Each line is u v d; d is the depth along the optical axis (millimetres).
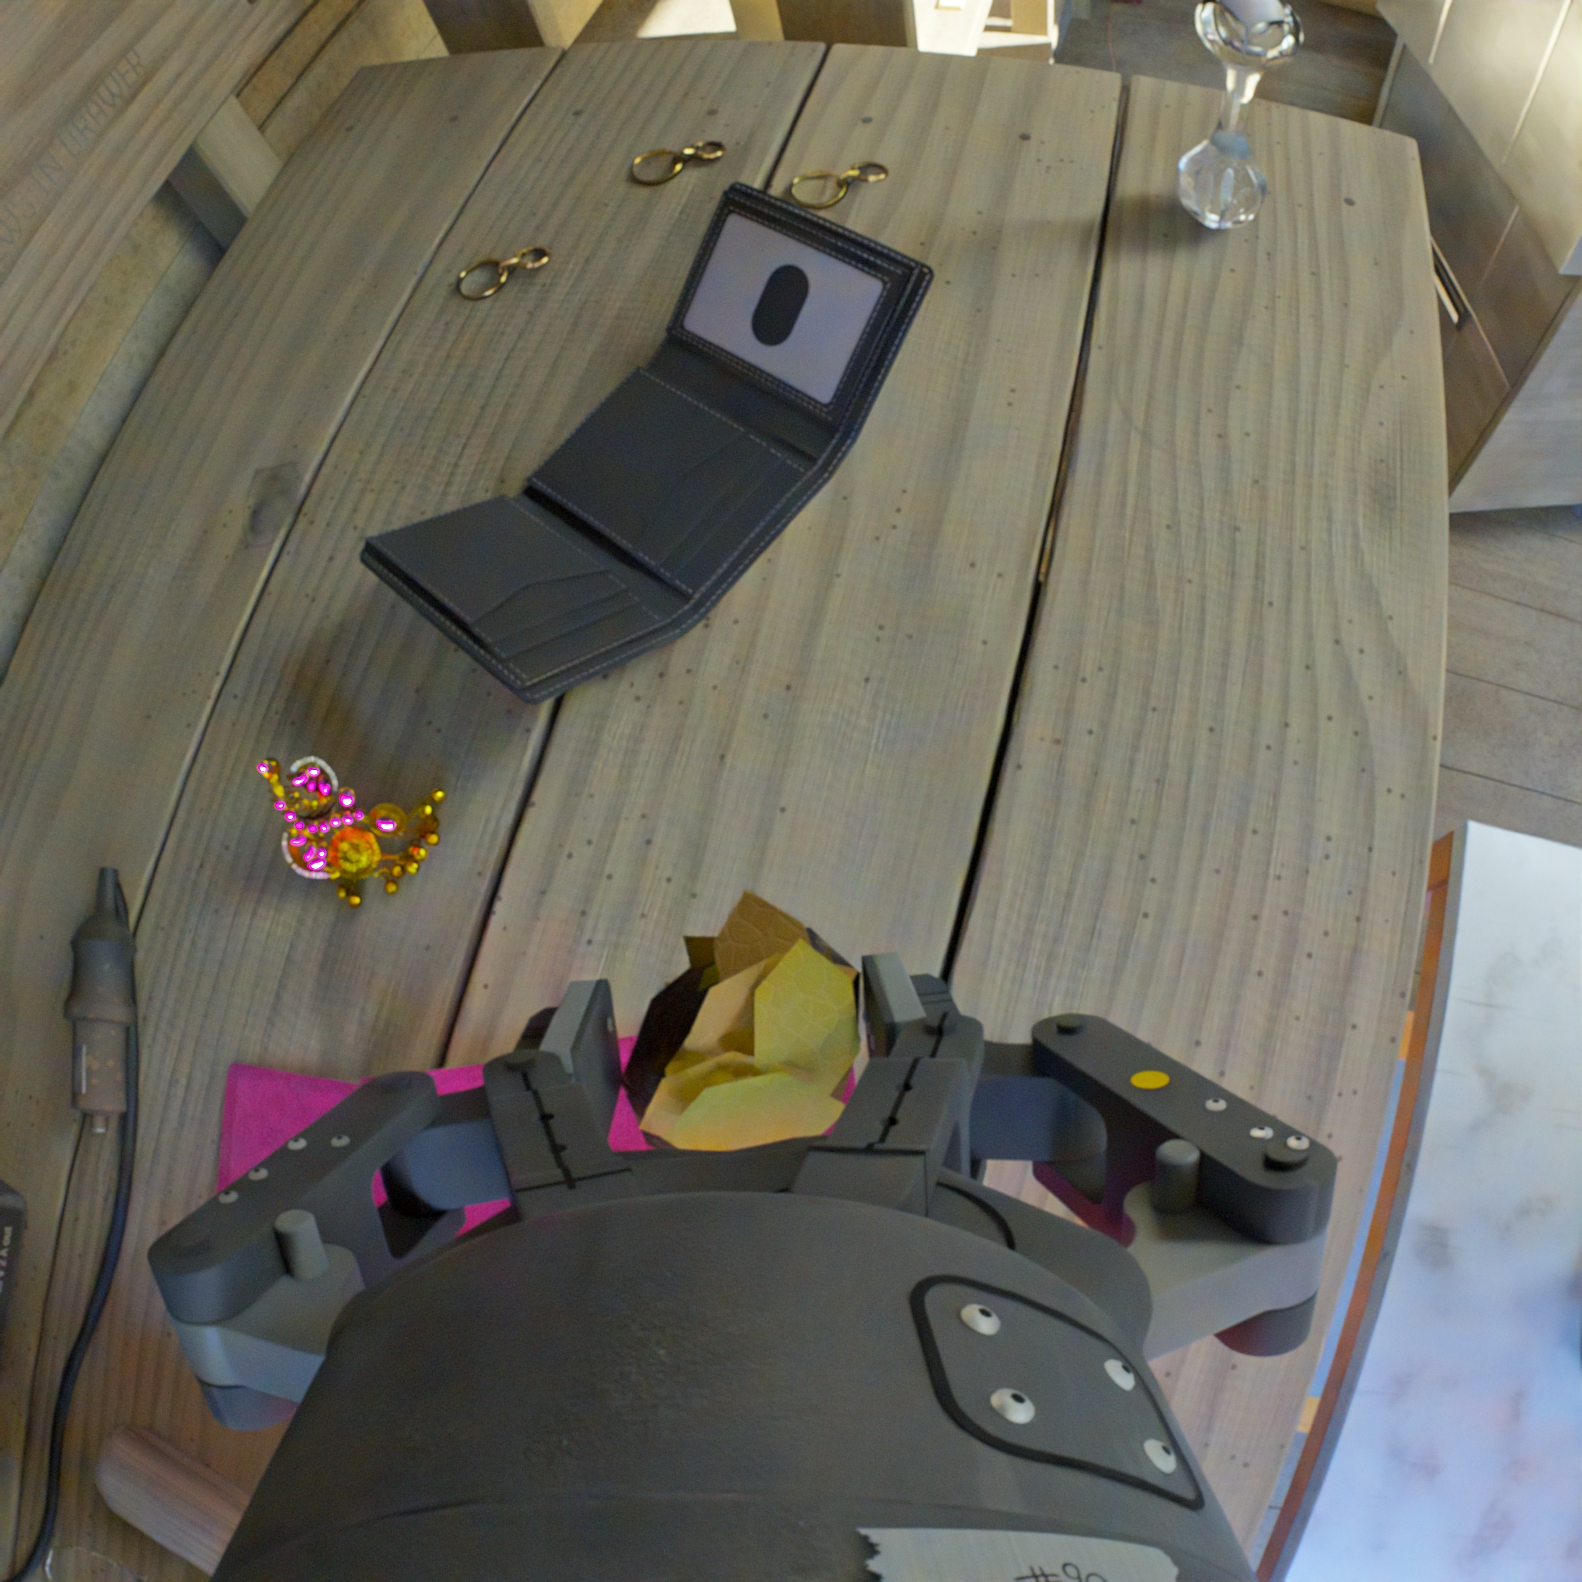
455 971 308
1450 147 835
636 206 390
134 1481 239
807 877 299
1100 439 325
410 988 308
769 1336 54
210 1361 100
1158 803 288
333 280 411
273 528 372
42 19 276
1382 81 1433
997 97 382
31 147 301
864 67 400
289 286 416
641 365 363
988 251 356
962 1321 58
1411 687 284
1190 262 341
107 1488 239
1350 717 285
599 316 374
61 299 346
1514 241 782
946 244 360
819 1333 54
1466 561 1164
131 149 350
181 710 355
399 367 385
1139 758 293
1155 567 309
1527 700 1099
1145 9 1558
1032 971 281
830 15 461
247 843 333
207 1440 273
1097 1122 147
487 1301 60
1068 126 371
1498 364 881
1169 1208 111
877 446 337
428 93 448
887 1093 126
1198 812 285
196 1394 278
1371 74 1442
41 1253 302
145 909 333
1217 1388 237
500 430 365
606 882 309
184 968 324
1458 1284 374
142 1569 260
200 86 370
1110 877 285
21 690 376
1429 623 289
